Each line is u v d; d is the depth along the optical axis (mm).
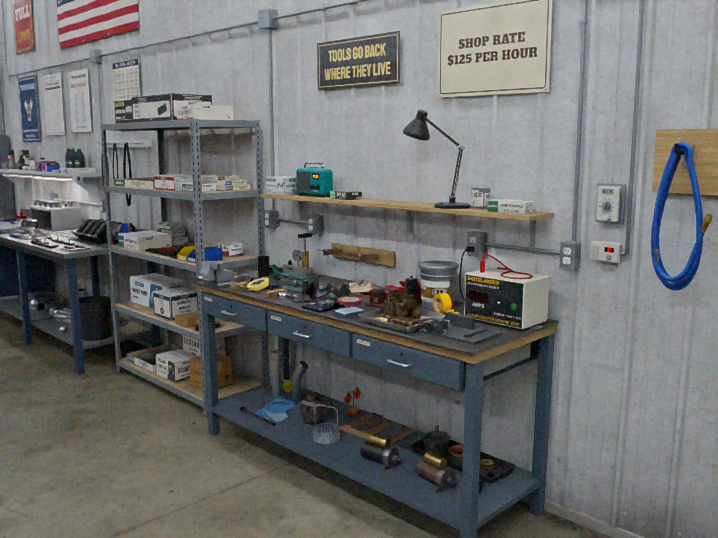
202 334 4179
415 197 3477
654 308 2705
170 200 5206
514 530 3010
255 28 4230
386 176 3617
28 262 6783
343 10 3681
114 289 5022
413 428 3698
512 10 2948
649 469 2803
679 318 2640
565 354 3013
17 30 6909
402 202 3449
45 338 6010
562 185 2918
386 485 3056
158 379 4674
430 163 3402
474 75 3130
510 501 2919
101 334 5254
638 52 2578
